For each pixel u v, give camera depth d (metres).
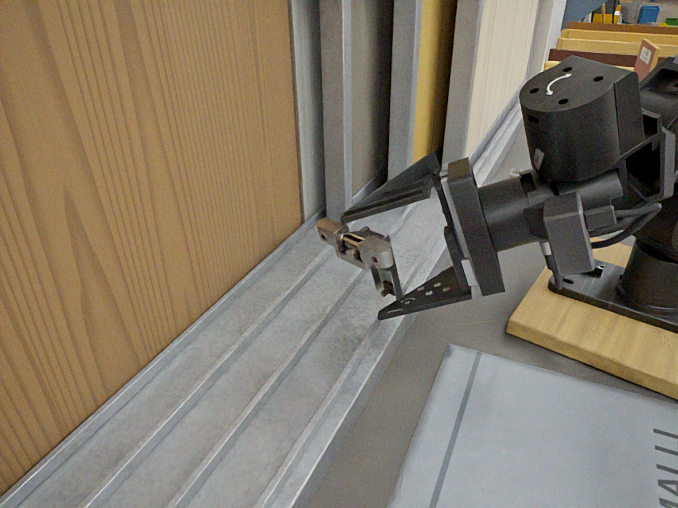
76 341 0.358
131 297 0.396
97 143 0.337
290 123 0.552
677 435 0.410
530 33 1.051
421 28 0.588
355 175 0.638
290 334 0.473
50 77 0.298
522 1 0.875
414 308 0.425
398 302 0.445
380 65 0.632
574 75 0.350
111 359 0.392
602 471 0.384
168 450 0.369
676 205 0.427
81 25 0.309
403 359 0.487
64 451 0.360
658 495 0.368
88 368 0.373
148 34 0.355
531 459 0.394
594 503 0.363
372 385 0.444
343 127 0.575
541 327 0.495
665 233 0.439
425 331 0.520
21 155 0.293
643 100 0.397
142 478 0.351
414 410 0.435
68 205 0.328
